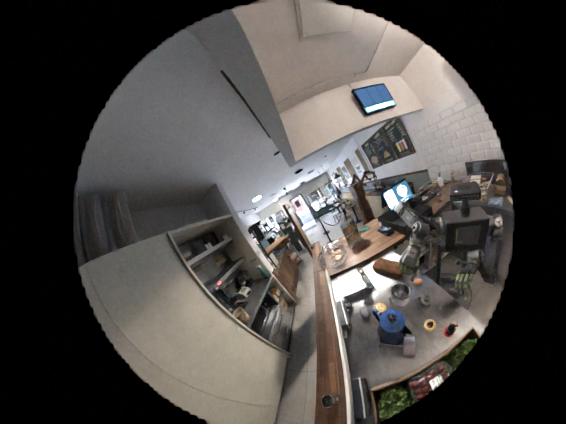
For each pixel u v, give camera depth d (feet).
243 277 4.895
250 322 2.511
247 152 3.804
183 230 2.241
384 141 4.757
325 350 0.905
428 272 2.448
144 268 0.974
